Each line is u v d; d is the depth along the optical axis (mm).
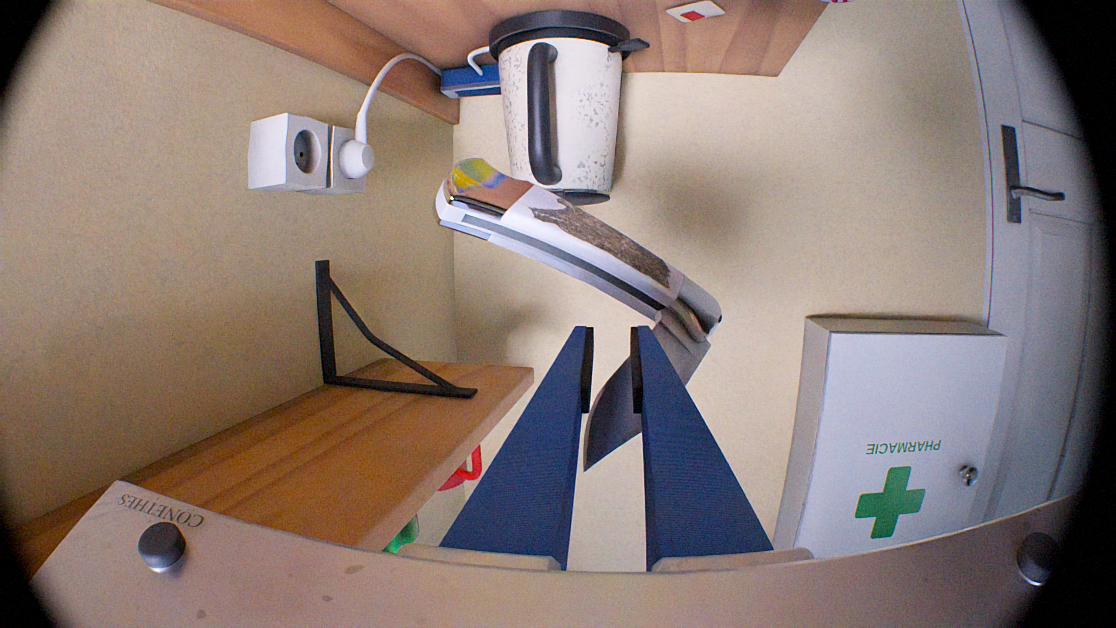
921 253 675
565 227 161
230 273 378
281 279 446
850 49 654
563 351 132
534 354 856
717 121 733
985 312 651
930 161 647
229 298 378
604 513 868
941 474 584
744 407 786
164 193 298
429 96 699
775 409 774
